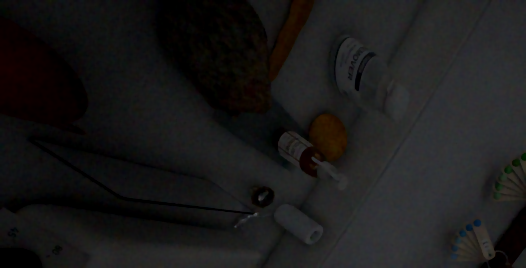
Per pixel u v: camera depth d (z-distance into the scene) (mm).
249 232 348
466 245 373
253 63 175
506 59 391
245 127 254
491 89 395
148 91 185
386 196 418
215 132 234
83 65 159
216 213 285
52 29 147
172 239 212
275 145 282
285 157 289
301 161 278
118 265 176
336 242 421
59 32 149
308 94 294
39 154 166
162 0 169
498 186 365
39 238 164
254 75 182
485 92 396
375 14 315
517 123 393
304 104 298
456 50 381
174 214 248
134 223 202
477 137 399
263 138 278
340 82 302
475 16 376
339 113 359
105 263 171
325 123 321
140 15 165
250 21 166
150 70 180
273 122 277
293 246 419
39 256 164
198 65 169
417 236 416
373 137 398
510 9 388
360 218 424
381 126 396
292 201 387
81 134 173
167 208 240
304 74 275
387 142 396
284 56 236
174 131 209
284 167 330
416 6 374
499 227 402
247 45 168
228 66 172
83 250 163
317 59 279
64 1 146
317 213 413
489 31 392
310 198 413
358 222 425
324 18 261
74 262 162
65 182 181
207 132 228
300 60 263
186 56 168
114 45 164
